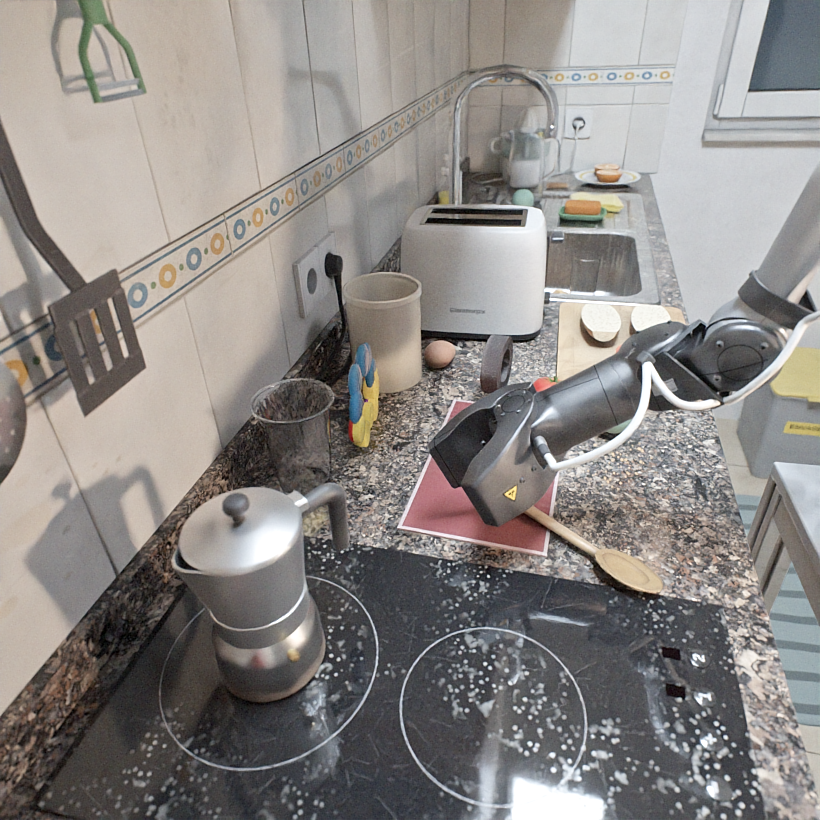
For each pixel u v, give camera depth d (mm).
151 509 622
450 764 473
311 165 901
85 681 539
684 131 1915
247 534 454
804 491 685
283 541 454
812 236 483
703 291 2158
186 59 603
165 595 627
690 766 466
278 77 781
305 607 513
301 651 511
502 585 614
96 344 468
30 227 429
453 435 637
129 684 540
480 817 442
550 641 559
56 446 496
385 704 515
